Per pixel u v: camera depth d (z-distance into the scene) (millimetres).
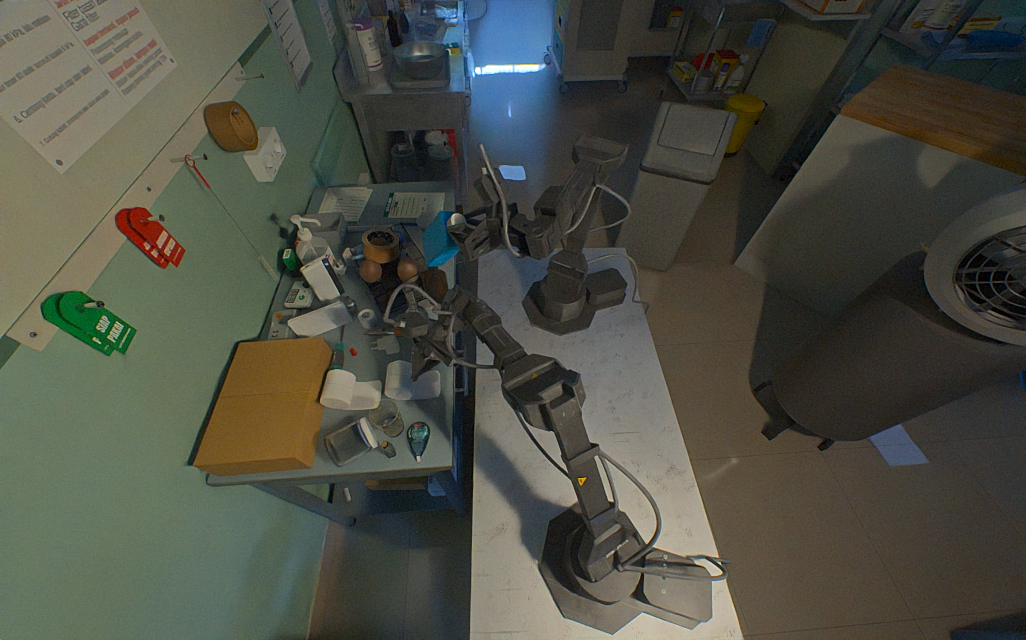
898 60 2256
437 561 1412
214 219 903
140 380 689
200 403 827
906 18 2057
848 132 1599
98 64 643
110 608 613
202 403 832
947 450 1659
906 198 1582
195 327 825
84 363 596
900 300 1066
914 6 2041
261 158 1046
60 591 545
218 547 855
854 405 1278
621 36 3301
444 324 754
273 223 1157
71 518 565
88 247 606
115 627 619
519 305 1076
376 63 1906
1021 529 1479
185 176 822
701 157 1742
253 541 976
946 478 1590
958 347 982
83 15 623
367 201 1383
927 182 1510
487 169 599
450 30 2274
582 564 594
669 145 1769
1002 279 952
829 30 2319
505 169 2917
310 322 994
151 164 733
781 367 1555
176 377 768
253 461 760
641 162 1839
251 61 1092
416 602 1340
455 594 1354
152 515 697
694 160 1753
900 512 1513
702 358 1930
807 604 1339
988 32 1921
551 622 661
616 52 3398
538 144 3130
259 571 993
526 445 842
